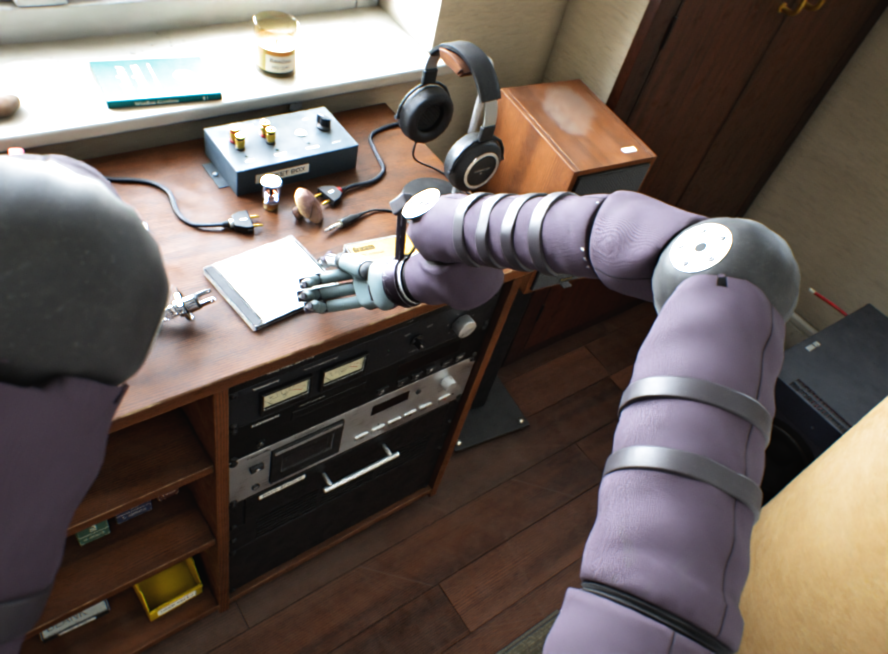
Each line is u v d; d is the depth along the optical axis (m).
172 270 1.028
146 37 1.264
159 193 1.120
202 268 1.042
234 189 1.149
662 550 0.430
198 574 1.453
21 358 0.260
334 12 1.451
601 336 2.353
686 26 1.482
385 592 1.682
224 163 1.145
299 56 1.327
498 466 1.959
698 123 1.801
